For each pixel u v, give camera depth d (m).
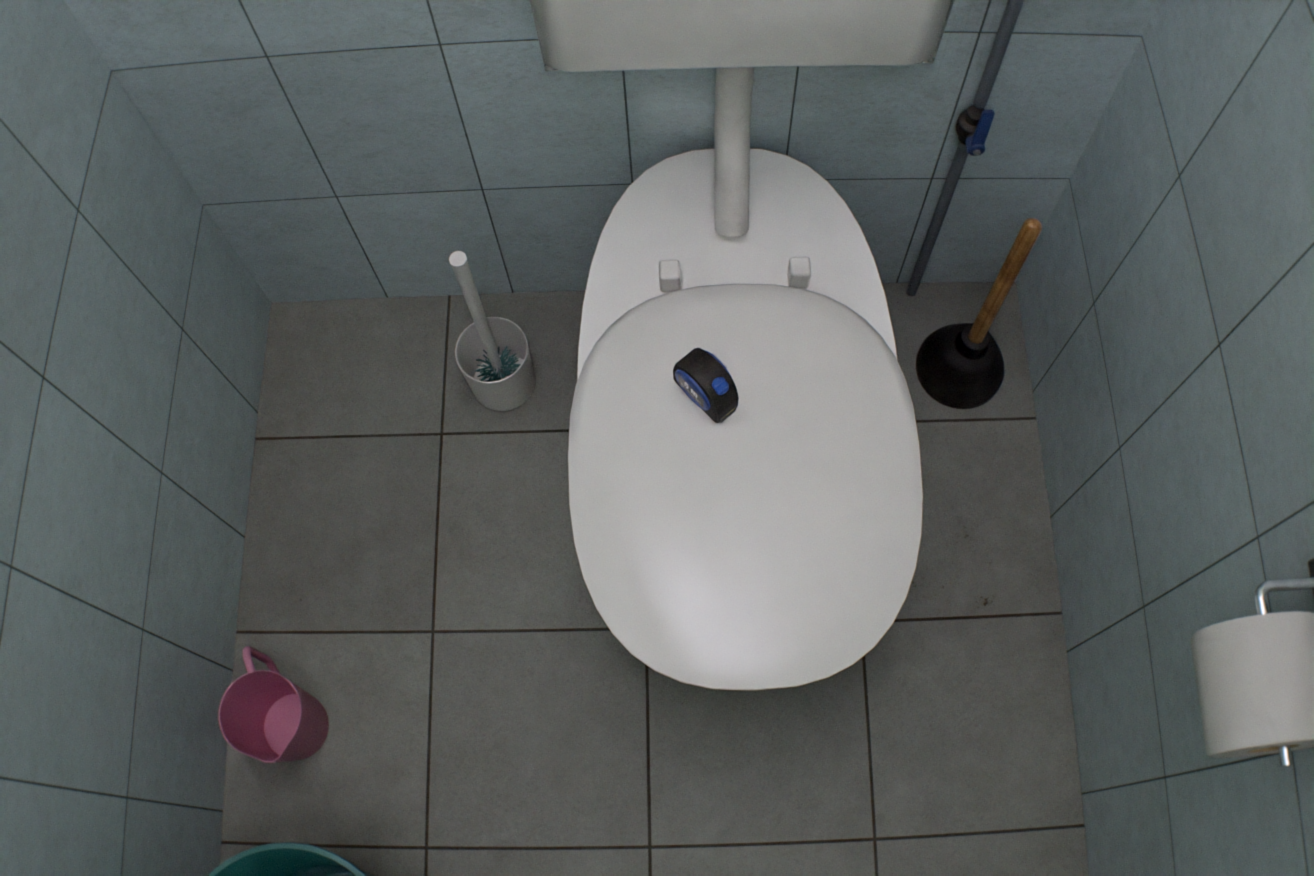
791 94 1.340
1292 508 0.949
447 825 1.508
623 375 1.255
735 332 1.268
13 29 1.036
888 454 1.215
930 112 1.373
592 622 1.605
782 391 1.241
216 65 1.254
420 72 1.286
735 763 1.530
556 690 1.572
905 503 1.196
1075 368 1.519
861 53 1.070
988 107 1.362
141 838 1.269
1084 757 1.491
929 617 1.594
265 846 1.246
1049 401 1.636
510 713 1.562
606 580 1.175
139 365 1.331
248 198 1.519
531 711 1.562
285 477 1.695
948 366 1.657
